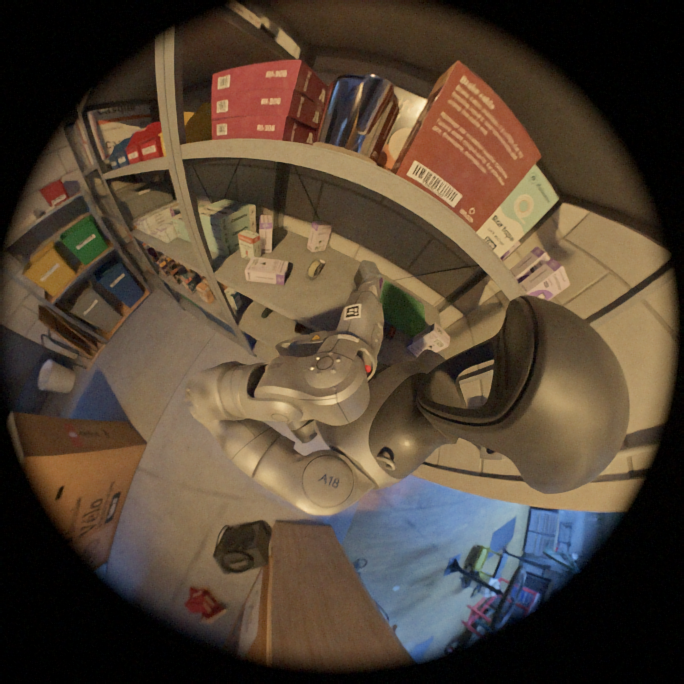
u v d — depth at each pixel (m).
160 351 0.843
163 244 0.402
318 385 0.097
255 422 0.145
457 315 0.685
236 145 0.107
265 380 0.109
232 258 0.457
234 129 0.109
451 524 0.673
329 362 0.106
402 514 0.748
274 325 0.779
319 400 0.090
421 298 0.700
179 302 1.004
